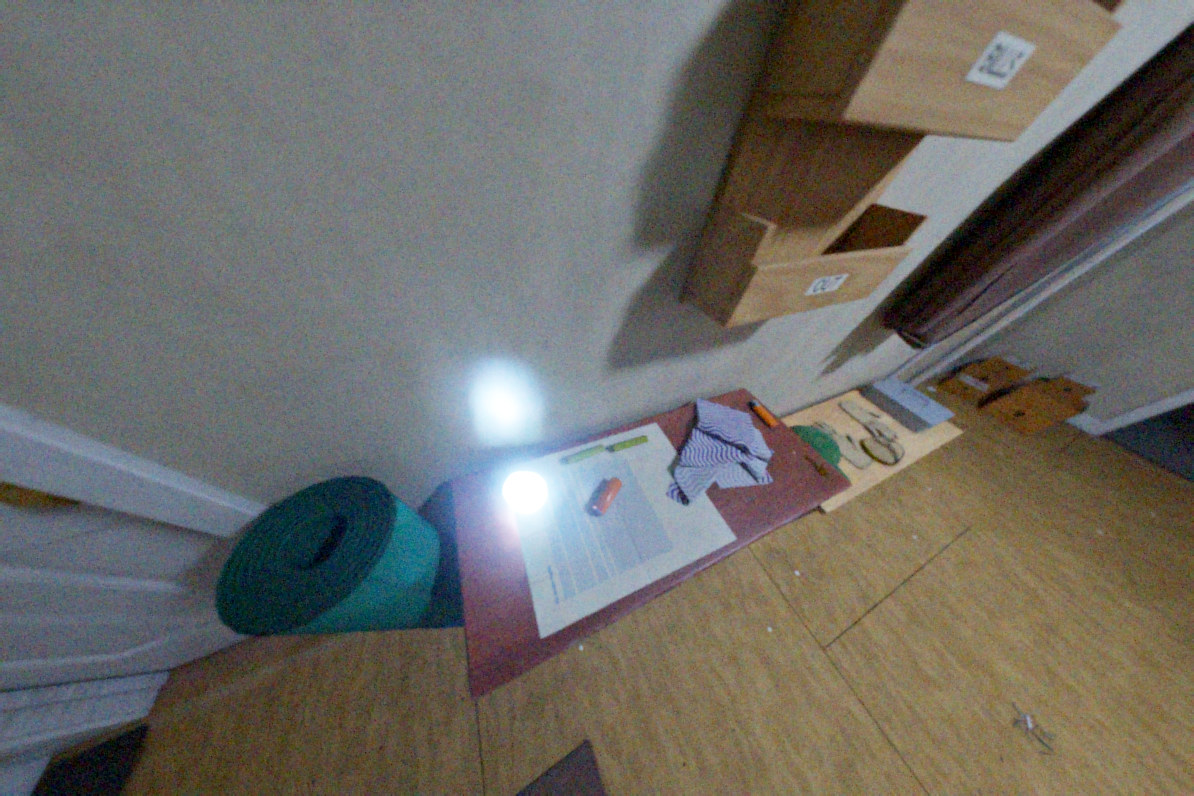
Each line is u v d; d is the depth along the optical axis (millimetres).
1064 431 1814
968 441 1692
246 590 264
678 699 854
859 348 886
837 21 182
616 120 215
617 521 443
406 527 344
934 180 419
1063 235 519
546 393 430
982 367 1993
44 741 616
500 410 417
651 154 242
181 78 136
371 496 332
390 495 335
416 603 387
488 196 219
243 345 228
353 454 365
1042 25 200
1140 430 1874
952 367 2099
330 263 211
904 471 1505
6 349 179
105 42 124
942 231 543
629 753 775
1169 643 1045
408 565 348
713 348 528
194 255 181
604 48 185
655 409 626
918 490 1428
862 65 176
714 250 314
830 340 736
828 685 899
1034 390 1685
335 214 193
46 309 173
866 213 393
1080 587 1159
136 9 121
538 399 433
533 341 344
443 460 453
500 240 246
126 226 162
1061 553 1253
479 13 156
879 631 1008
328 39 144
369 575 287
